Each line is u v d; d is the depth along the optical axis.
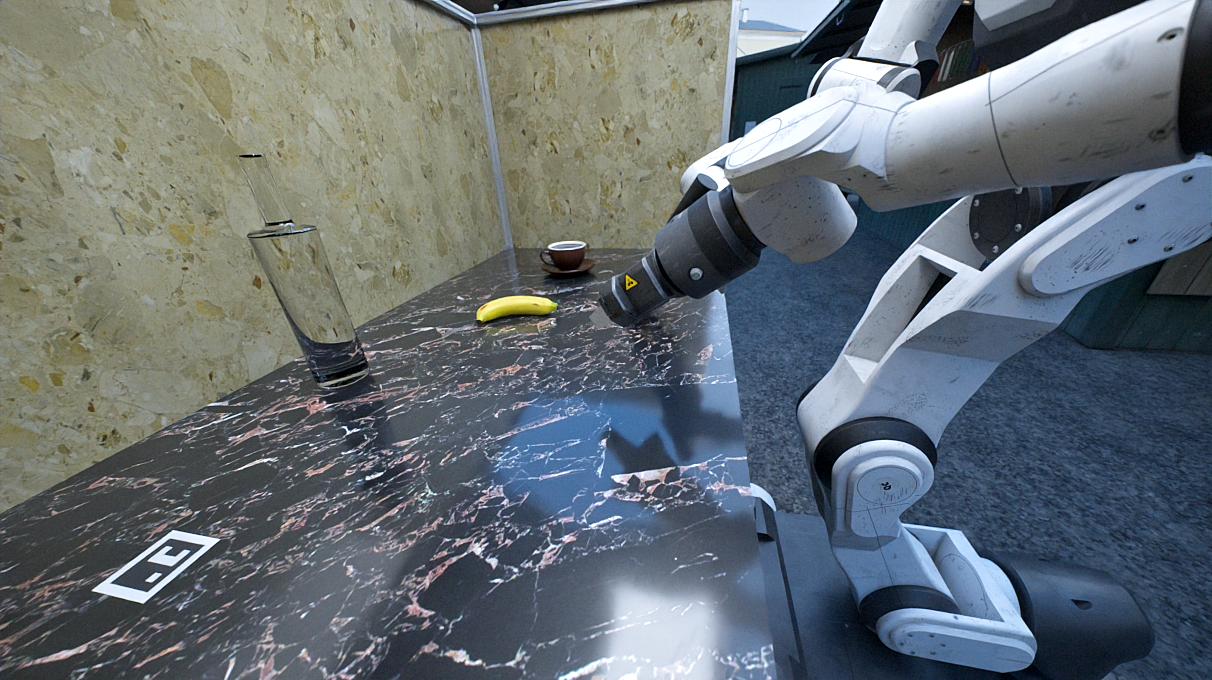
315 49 0.668
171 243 0.501
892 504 0.500
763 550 0.860
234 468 0.430
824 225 0.335
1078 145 0.181
